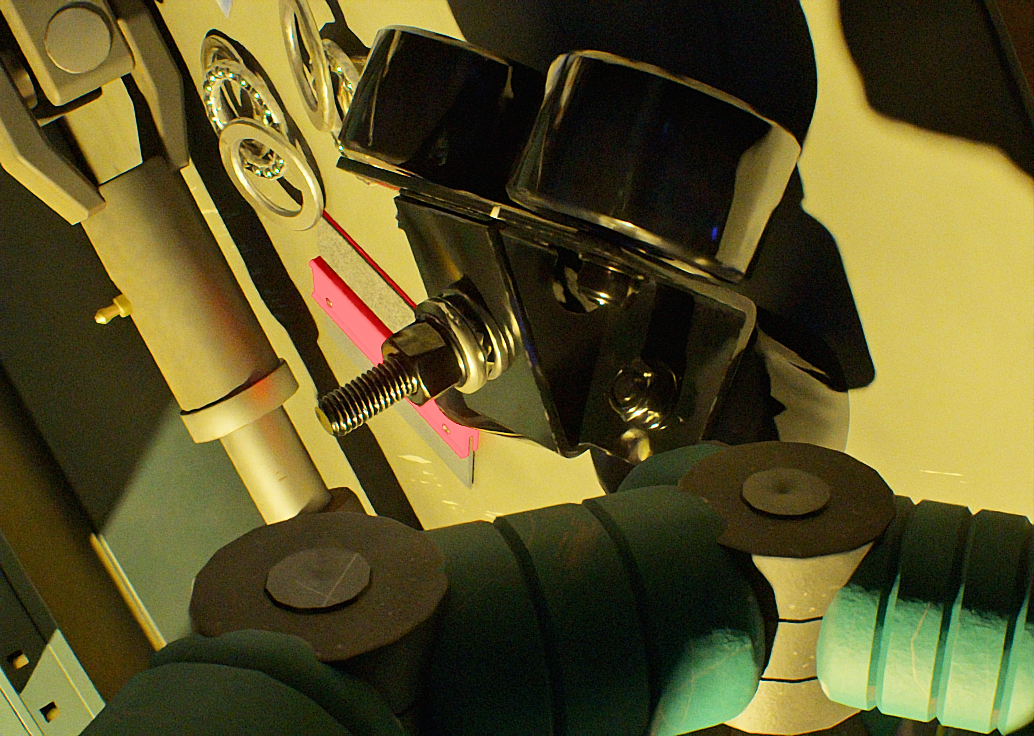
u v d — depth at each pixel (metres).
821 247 0.318
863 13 0.270
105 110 0.731
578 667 0.149
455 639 0.147
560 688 0.149
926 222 0.286
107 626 0.863
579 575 0.152
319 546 0.156
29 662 0.811
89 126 0.774
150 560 0.853
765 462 0.171
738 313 0.306
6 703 0.691
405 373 0.320
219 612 0.146
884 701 0.157
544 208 0.291
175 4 0.569
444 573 0.151
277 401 0.607
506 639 0.148
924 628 0.152
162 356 0.601
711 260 0.281
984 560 0.152
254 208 0.617
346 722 0.136
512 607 0.149
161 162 0.587
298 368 0.684
